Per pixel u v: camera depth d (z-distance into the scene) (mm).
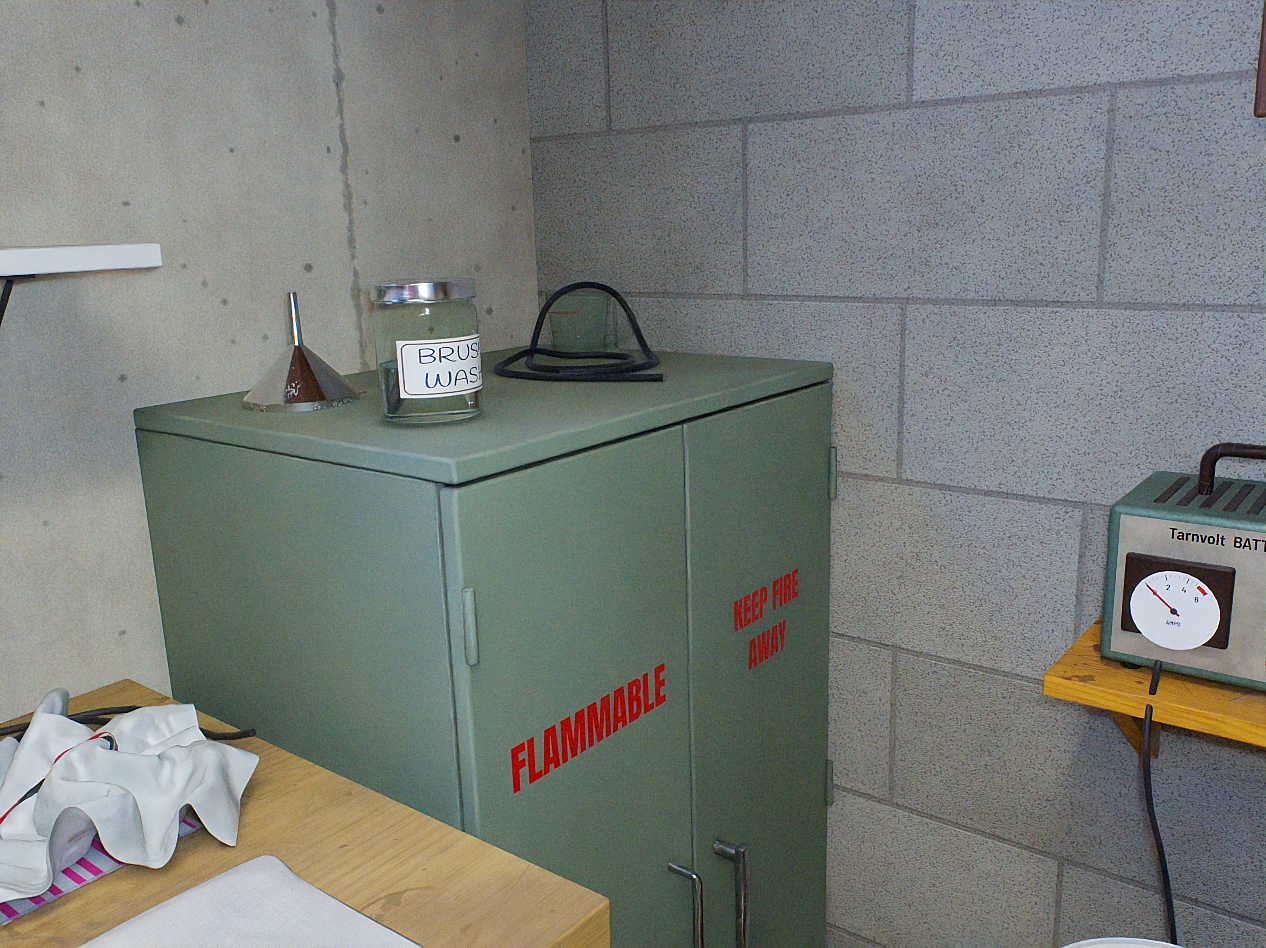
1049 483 1125
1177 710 856
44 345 1000
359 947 665
